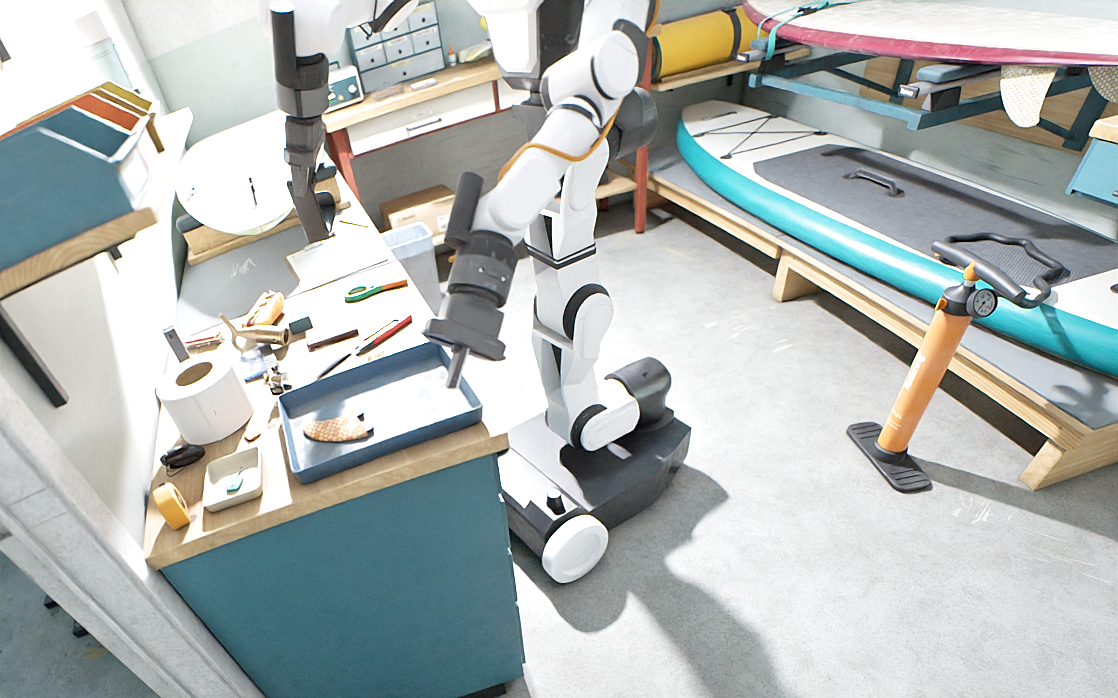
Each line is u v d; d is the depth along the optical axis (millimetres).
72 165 513
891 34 1397
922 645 1299
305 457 952
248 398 1064
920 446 1633
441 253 3176
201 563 959
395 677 1346
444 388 972
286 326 1273
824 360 1952
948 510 1484
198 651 1048
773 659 1388
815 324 2081
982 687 1204
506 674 1439
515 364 2346
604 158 1033
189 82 2311
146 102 810
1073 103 1454
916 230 1632
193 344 1323
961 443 1600
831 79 2206
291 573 1023
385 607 1148
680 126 2487
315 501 904
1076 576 1279
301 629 1146
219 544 929
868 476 1619
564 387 1463
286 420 1009
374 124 2229
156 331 1335
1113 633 1179
